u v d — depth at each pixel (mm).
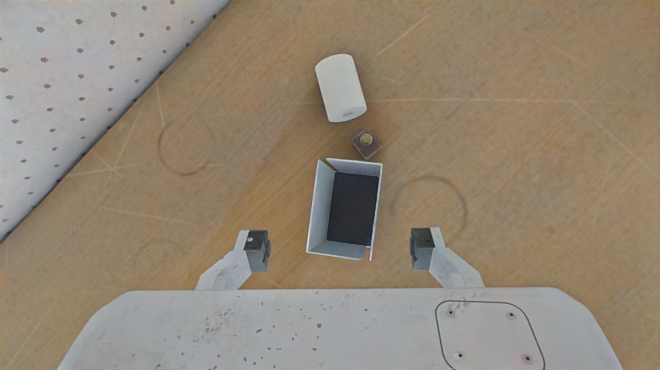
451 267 164
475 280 154
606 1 355
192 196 404
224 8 423
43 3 280
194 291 147
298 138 390
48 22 293
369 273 373
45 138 377
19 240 431
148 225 410
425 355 121
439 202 367
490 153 362
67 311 418
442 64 373
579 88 354
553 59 359
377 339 126
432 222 367
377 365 119
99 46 343
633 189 343
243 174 397
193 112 409
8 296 430
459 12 374
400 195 373
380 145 360
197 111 408
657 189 340
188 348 126
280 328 131
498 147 362
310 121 390
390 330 128
